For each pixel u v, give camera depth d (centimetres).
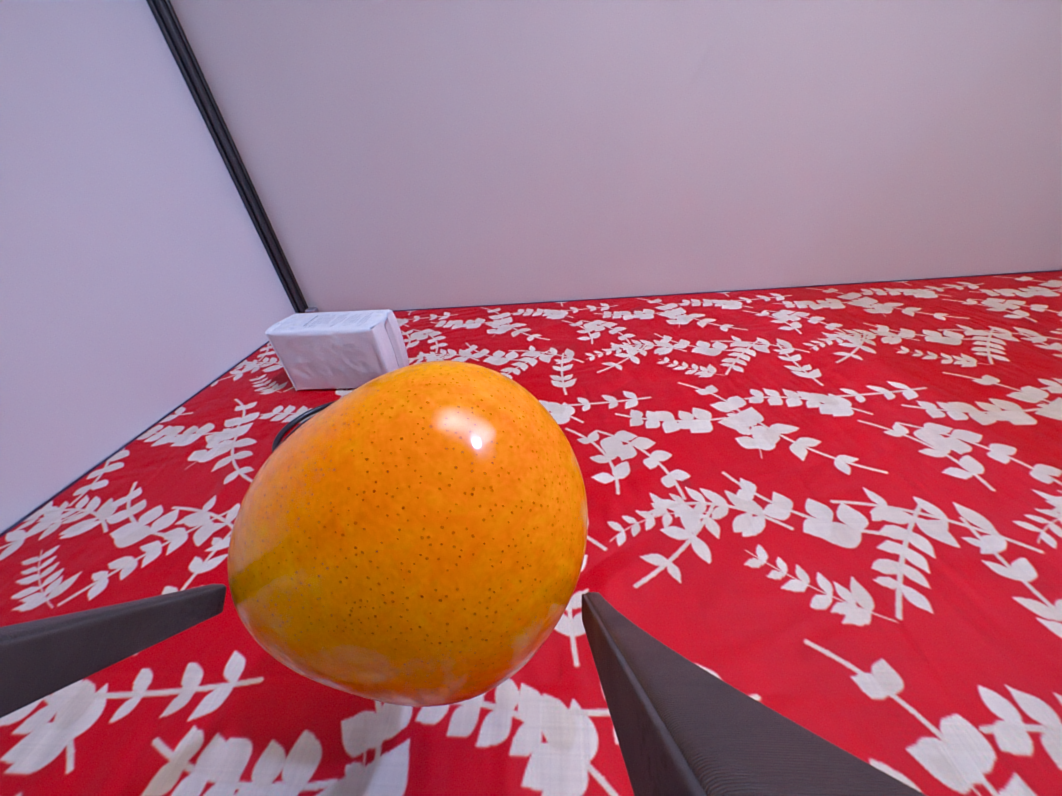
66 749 22.5
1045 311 55.3
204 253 58.0
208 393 55.8
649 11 50.5
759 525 30.6
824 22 50.3
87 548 34.3
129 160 48.4
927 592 25.6
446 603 7.2
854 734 20.1
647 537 30.6
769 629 24.5
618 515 32.5
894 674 22.1
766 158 59.2
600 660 7.0
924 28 50.2
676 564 28.5
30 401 38.8
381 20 52.4
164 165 52.7
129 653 7.7
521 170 61.9
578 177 62.0
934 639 23.4
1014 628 23.5
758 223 64.7
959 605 24.8
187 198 55.7
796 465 35.5
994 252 65.5
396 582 7.1
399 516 7.0
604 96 55.8
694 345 55.7
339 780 20.3
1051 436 35.9
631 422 42.5
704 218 64.6
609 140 58.9
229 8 52.6
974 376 44.3
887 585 26.1
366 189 64.8
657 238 66.9
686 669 5.2
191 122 56.8
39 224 40.0
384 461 7.2
